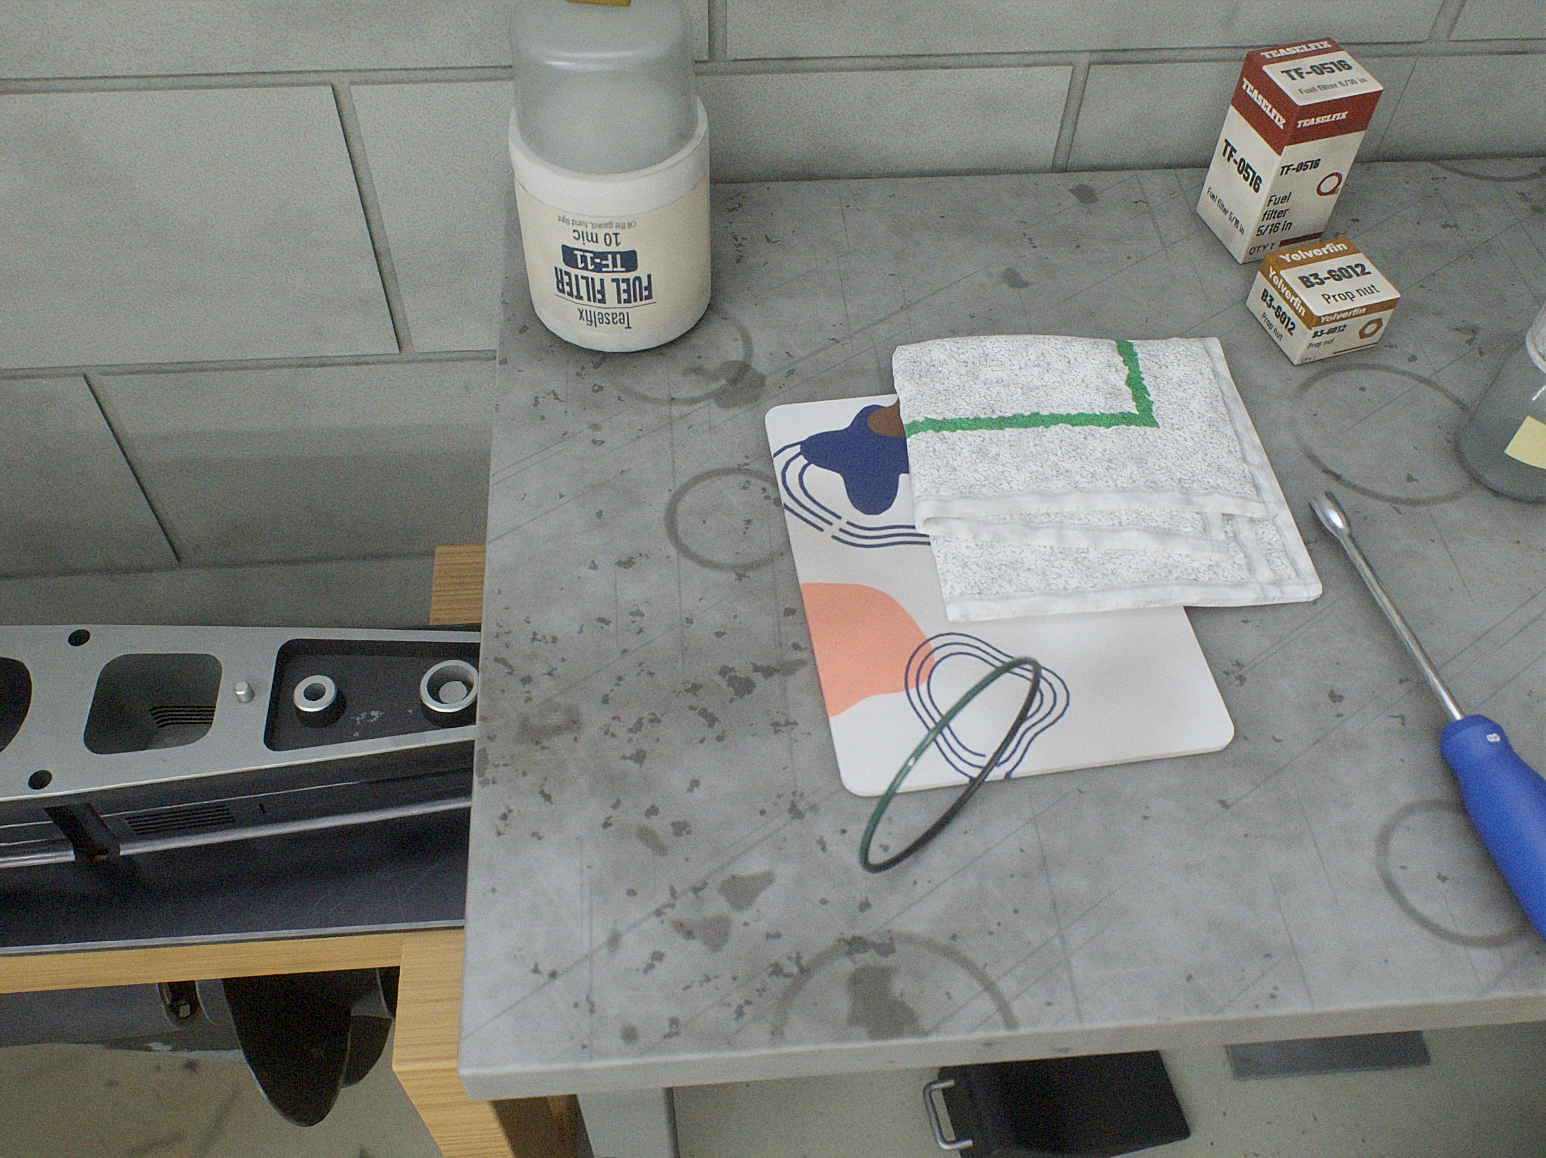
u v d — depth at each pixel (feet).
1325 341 2.276
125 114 2.425
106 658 2.307
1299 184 2.347
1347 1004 1.634
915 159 2.635
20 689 2.389
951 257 2.459
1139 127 2.619
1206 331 2.353
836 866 1.728
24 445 3.041
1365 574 1.980
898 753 1.815
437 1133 2.458
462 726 2.293
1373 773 1.827
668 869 1.720
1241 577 1.994
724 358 2.287
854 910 1.692
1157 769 1.823
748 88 2.485
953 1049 1.628
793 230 2.496
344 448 3.131
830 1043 1.592
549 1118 3.224
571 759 1.814
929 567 2.009
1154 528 2.015
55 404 2.952
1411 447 2.195
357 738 2.276
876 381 2.261
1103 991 1.636
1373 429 2.218
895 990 1.631
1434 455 2.186
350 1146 3.853
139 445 3.070
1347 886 1.726
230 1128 3.875
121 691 2.362
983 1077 3.651
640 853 1.733
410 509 3.314
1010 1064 3.753
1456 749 1.778
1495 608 2.000
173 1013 2.915
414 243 2.696
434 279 2.770
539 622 1.948
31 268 2.669
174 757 2.195
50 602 3.482
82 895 2.316
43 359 2.851
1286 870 1.737
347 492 3.248
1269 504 2.077
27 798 2.148
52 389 2.918
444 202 2.626
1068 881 1.722
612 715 1.857
